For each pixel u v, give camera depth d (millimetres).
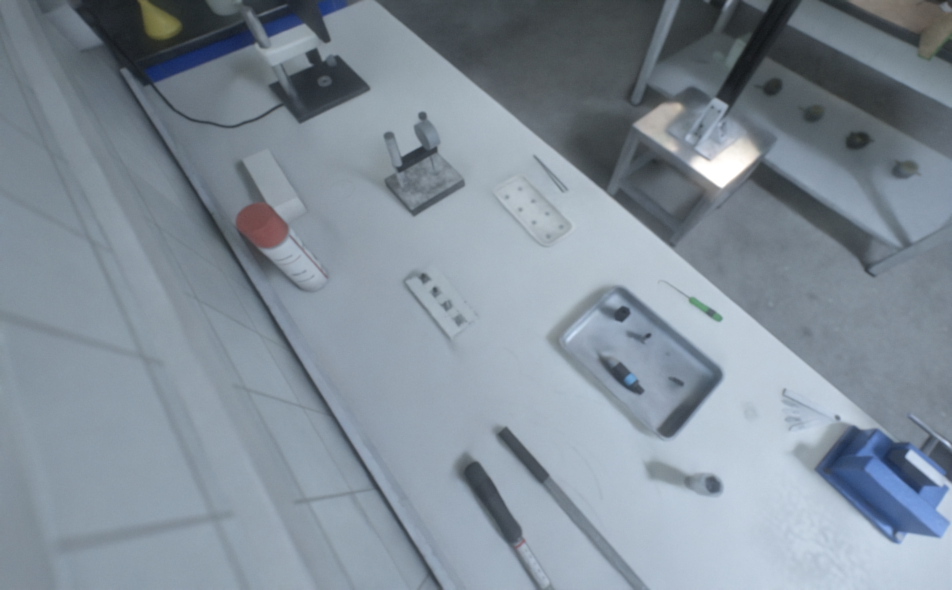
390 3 2859
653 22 2780
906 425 1588
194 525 262
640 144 2257
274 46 965
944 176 1909
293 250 722
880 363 1699
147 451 268
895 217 1800
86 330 295
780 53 2635
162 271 412
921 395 1641
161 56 1216
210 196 911
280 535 295
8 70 480
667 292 857
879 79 2521
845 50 1486
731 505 677
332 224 929
